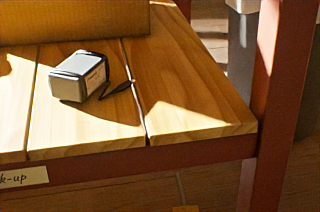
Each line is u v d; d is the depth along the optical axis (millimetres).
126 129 467
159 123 475
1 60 627
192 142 480
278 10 401
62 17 655
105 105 511
